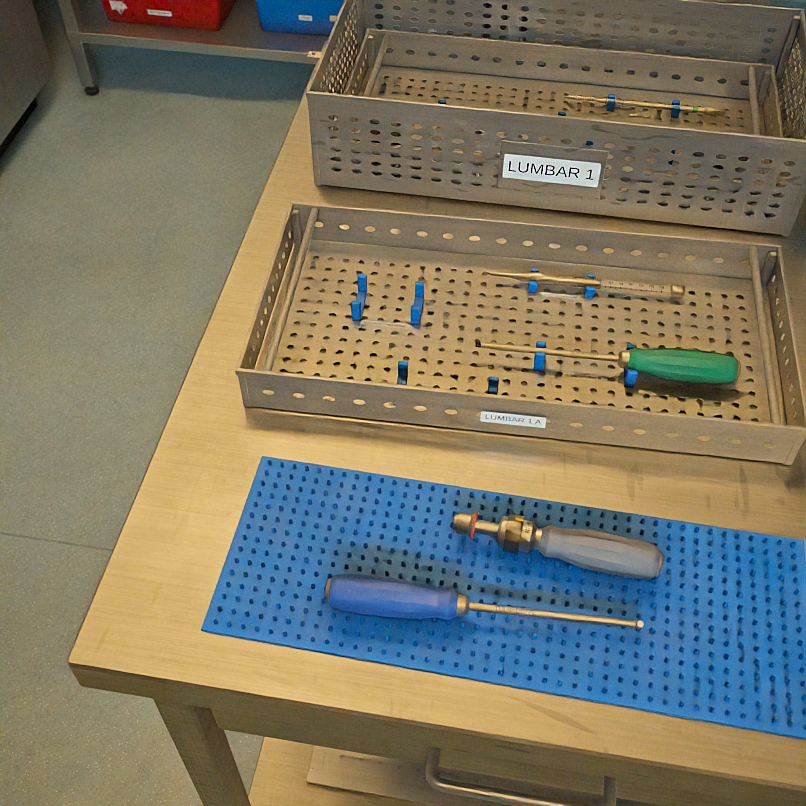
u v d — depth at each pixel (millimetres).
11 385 2133
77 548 1870
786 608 764
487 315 967
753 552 796
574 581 779
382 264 1014
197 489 839
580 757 703
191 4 2623
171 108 2799
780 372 916
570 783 815
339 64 1145
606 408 829
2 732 1642
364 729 733
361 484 839
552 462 857
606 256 1003
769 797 699
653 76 1210
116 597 773
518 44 1192
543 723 708
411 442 871
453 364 926
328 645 744
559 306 975
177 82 2884
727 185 1010
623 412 828
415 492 834
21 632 1759
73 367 2166
